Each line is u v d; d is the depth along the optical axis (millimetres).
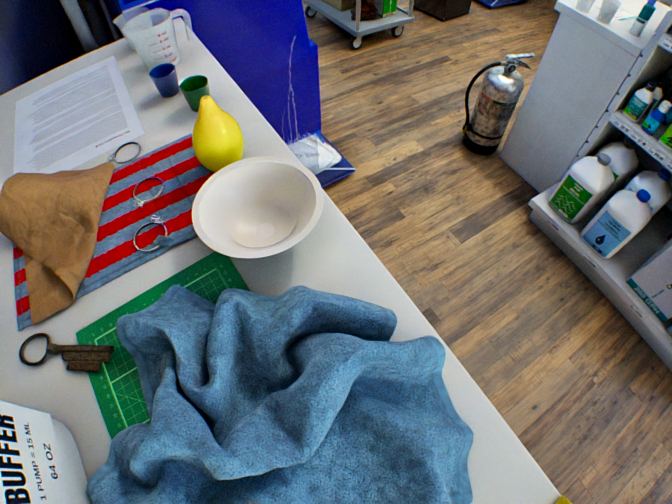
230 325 296
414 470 252
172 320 310
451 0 2310
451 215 1512
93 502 234
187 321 311
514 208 1529
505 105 1440
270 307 327
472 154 1702
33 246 371
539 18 2551
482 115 1530
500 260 1396
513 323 1260
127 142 475
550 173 1468
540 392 1130
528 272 1366
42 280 355
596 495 947
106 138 482
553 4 2737
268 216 394
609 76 1041
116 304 348
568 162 1361
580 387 1129
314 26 2399
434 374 301
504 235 1457
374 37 2301
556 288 1326
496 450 274
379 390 297
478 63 2137
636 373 1139
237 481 260
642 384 1116
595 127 1182
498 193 1573
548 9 2666
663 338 1080
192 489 249
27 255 377
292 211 383
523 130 1486
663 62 1004
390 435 266
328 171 1588
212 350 279
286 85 1064
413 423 264
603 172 1134
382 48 2221
